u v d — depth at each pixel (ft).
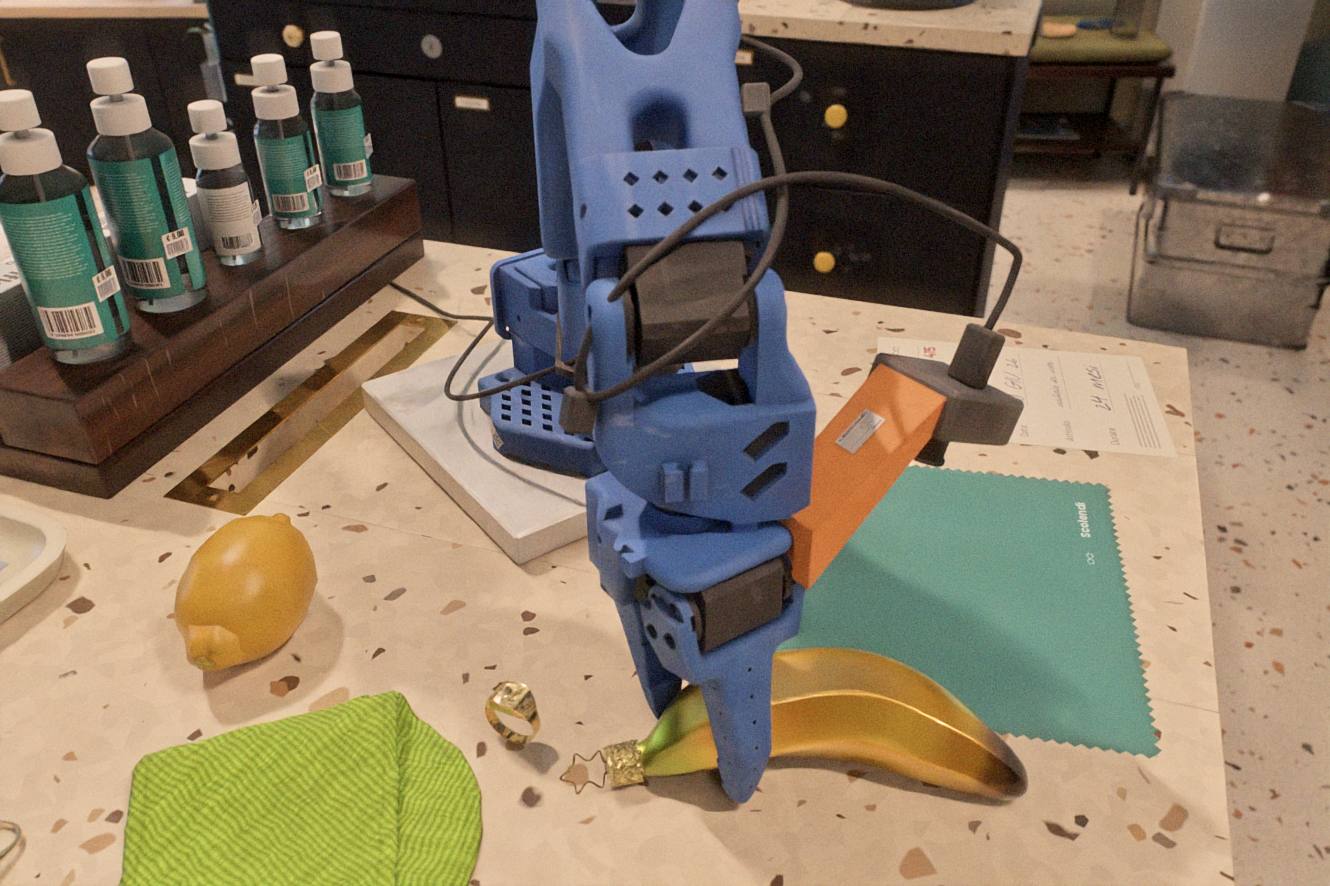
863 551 1.589
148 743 1.310
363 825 1.187
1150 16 11.384
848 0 5.223
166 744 1.309
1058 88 11.801
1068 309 8.977
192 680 1.395
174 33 10.369
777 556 1.096
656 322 0.963
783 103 5.263
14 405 1.663
